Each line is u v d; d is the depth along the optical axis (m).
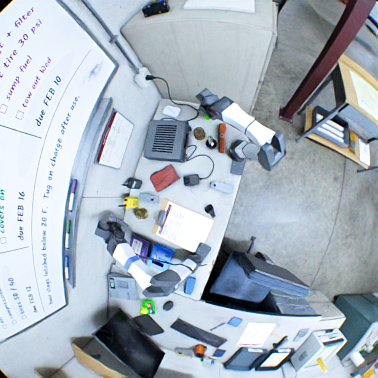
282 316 0.781
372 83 0.479
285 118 1.512
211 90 0.803
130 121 0.787
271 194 1.530
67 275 0.504
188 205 0.902
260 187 1.550
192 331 0.847
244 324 0.818
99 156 0.648
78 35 0.249
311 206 1.453
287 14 1.479
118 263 0.961
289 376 0.555
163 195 0.925
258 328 0.799
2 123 0.167
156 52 0.556
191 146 0.911
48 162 0.380
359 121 0.641
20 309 0.221
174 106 0.937
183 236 0.895
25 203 0.312
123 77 0.594
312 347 0.622
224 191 0.831
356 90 0.539
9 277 0.218
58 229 0.477
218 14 0.331
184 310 0.883
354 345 0.456
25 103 0.219
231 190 0.826
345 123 1.119
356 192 1.340
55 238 0.463
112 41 0.393
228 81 0.678
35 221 0.361
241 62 0.516
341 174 1.391
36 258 0.362
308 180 1.468
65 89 0.337
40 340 0.262
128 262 0.490
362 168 1.323
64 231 0.508
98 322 0.839
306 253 1.437
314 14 1.345
